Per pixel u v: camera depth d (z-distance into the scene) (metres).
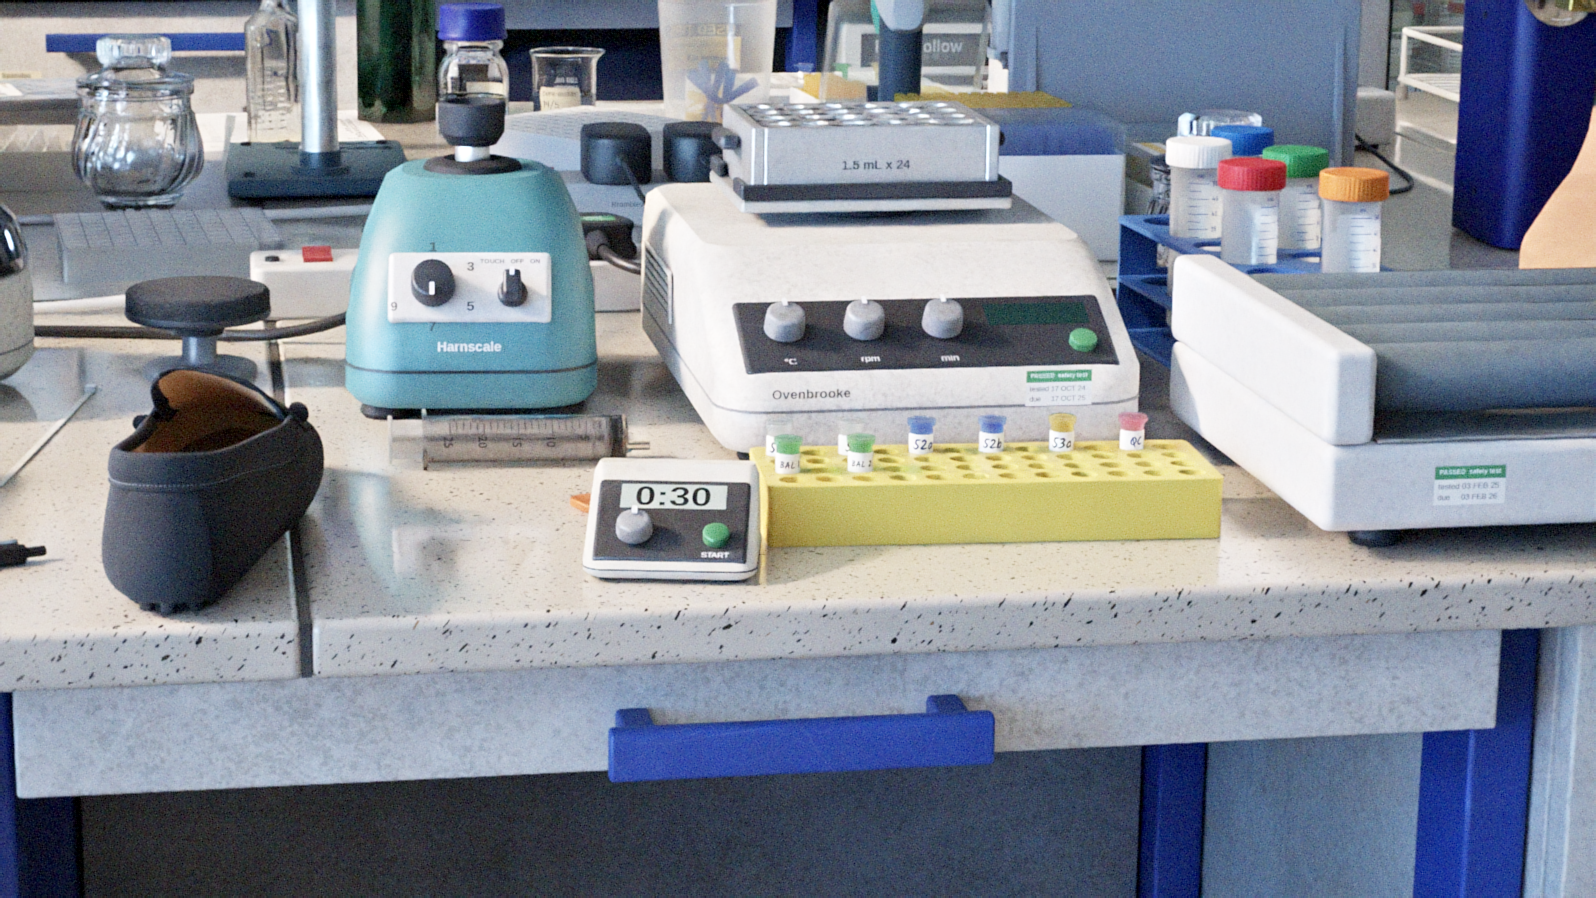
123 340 1.789
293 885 1.893
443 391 1.594
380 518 1.425
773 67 4.524
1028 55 2.315
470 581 1.329
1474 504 1.380
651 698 1.345
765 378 1.498
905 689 1.364
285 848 1.887
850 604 1.310
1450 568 1.367
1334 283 1.545
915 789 1.949
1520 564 1.375
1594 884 1.445
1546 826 1.457
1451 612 1.357
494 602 1.300
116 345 1.776
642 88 4.085
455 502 1.454
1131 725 1.387
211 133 2.568
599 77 4.063
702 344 1.545
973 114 1.679
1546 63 2.084
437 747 1.334
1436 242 2.150
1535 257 1.726
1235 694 1.392
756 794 1.931
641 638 1.296
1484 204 2.137
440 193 1.619
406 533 1.401
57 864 1.839
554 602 1.301
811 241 1.592
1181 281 1.558
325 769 1.327
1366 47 4.120
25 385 1.676
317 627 1.272
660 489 1.357
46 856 1.837
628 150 2.138
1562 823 1.439
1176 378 1.571
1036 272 1.580
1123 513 1.402
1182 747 1.946
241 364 1.703
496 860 1.912
